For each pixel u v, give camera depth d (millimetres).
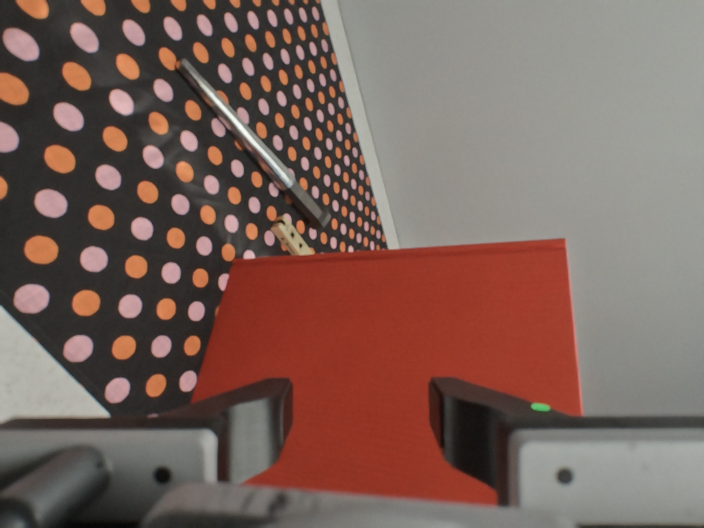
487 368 237
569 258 770
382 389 261
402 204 834
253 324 338
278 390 116
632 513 56
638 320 797
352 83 688
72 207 252
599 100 597
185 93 342
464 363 244
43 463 58
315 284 326
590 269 768
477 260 271
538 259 252
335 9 636
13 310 221
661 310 766
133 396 285
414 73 669
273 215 453
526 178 707
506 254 263
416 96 691
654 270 724
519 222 763
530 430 60
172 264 321
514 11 570
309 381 289
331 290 316
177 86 334
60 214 245
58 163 246
